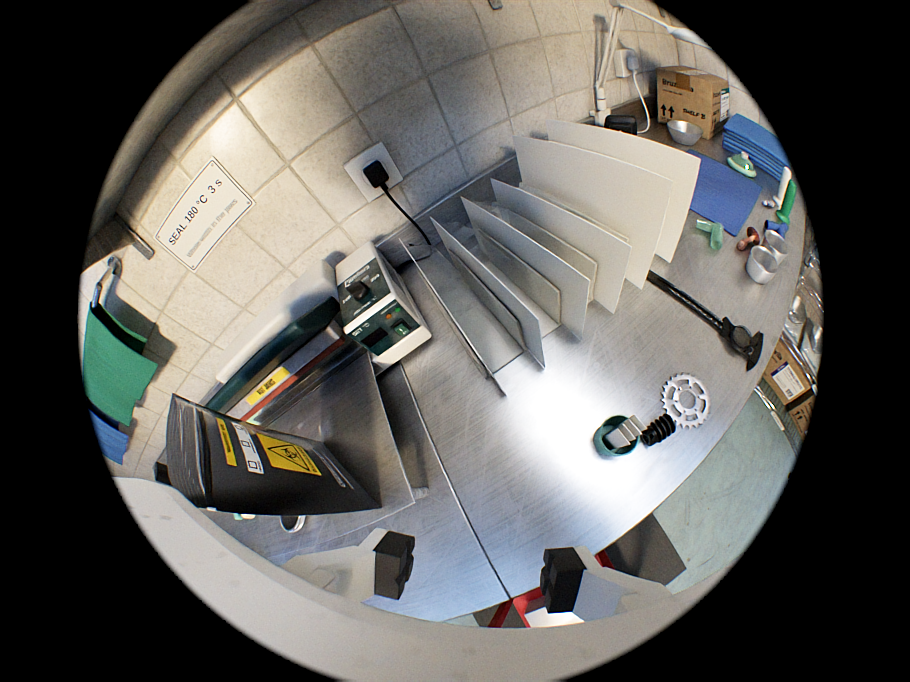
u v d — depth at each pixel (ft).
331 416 1.119
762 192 0.878
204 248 1.127
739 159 1.042
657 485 0.625
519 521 0.758
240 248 1.274
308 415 1.184
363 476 0.886
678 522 1.904
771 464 1.395
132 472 1.555
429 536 0.833
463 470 0.945
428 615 0.625
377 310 1.052
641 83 1.564
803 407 0.995
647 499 0.616
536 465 0.851
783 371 1.423
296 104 0.941
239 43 0.482
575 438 0.847
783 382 1.433
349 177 1.350
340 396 1.167
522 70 1.263
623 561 1.959
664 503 2.151
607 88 1.536
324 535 0.785
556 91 1.448
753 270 0.730
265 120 0.913
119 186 0.462
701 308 0.844
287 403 1.302
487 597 0.621
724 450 2.044
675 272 0.998
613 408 0.843
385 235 1.721
